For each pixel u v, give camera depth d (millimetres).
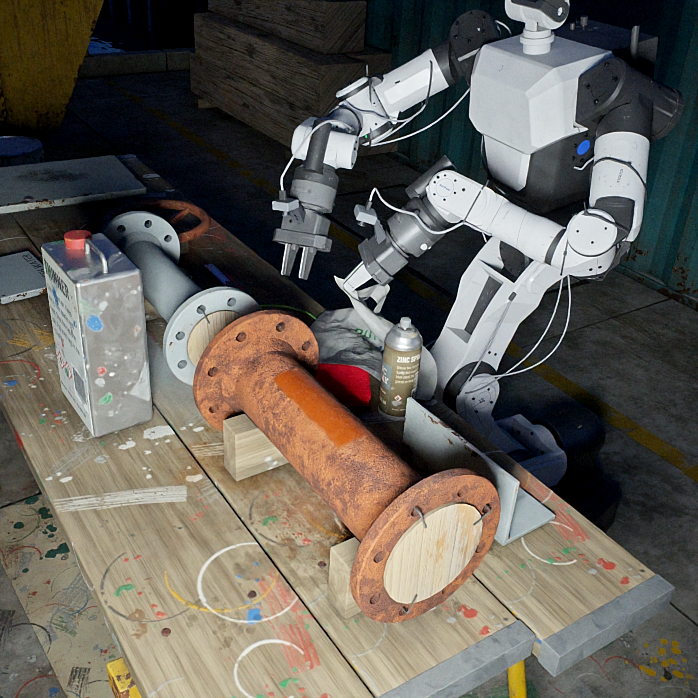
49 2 4652
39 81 4816
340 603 1051
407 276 3689
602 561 1167
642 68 1576
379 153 4984
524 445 2177
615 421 2800
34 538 2176
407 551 954
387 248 1466
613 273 3846
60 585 2046
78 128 5319
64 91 4919
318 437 1104
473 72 1619
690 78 3378
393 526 924
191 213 2035
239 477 1270
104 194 2152
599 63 1491
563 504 1269
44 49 4751
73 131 5258
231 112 5515
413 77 1751
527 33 1525
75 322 1243
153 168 4737
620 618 1079
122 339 1281
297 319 1294
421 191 1479
